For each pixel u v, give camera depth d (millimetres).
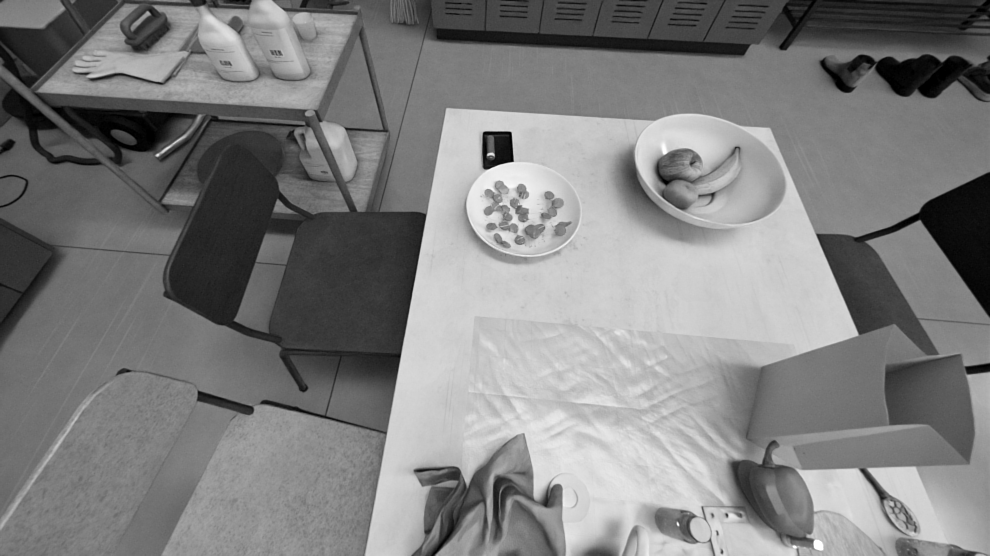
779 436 561
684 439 627
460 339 713
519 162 873
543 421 641
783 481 536
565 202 844
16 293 1454
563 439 627
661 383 671
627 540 529
